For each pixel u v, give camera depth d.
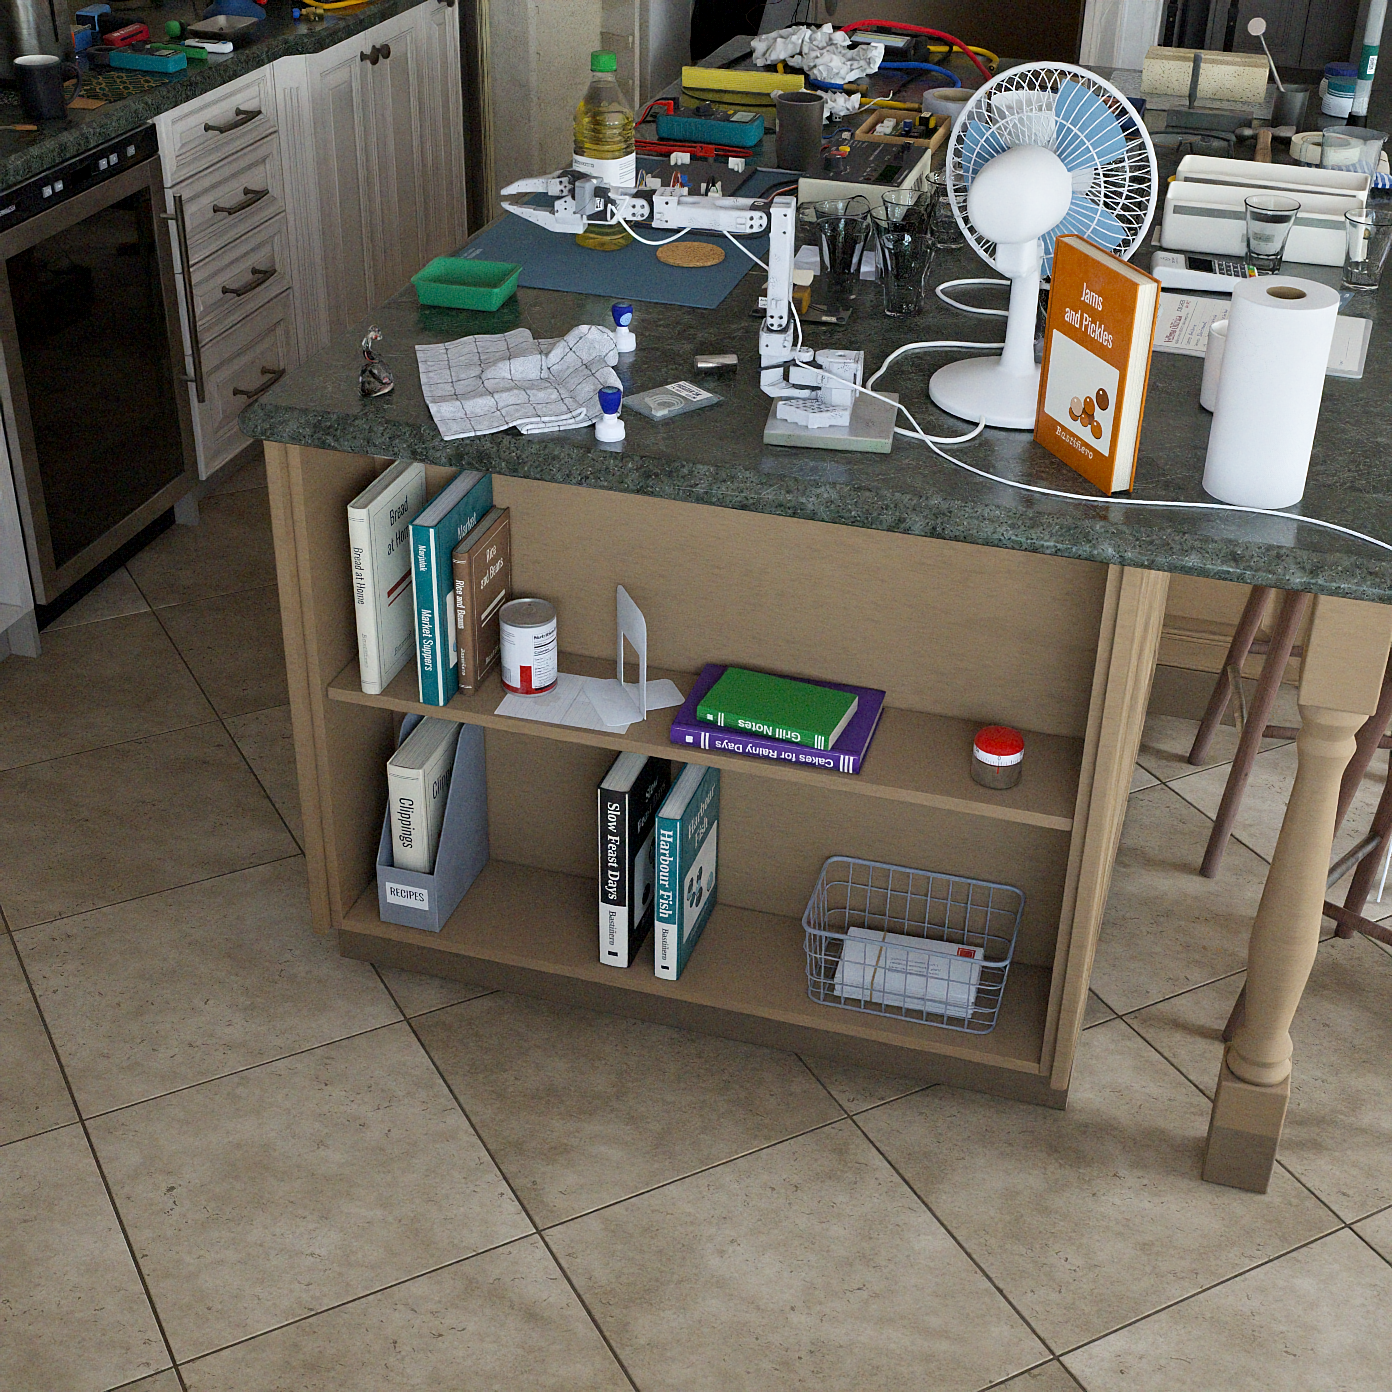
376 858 2.905
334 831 2.744
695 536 2.583
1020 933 2.740
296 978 2.891
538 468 2.304
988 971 2.746
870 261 2.904
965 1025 2.628
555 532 2.643
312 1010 2.829
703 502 2.263
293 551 2.522
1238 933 3.026
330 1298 2.374
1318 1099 2.709
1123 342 2.134
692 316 2.690
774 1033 2.761
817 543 2.536
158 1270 2.406
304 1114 2.645
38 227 3.423
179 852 3.156
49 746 3.418
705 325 2.661
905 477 2.249
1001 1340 2.338
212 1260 2.422
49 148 3.372
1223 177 3.054
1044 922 2.719
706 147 3.262
